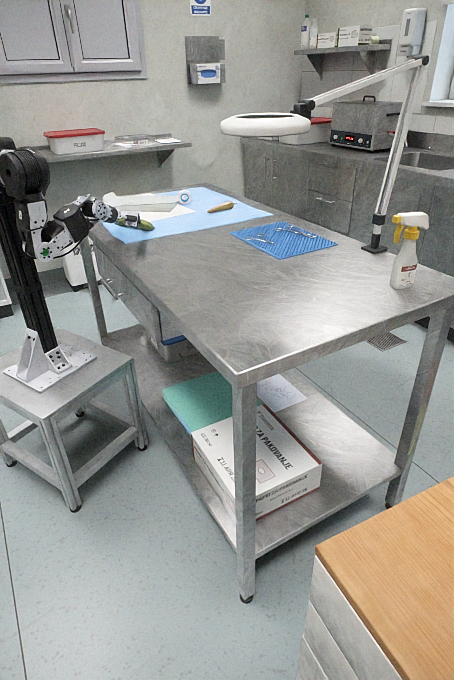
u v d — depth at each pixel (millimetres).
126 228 1601
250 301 1072
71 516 1608
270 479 1297
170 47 3105
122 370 1615
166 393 1768
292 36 3512
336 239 1438
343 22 3191
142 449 1868
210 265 1276
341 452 1539
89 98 2995
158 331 1229
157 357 2083
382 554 629
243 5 3222
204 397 1739
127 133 3218
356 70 3210
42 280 3385
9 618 1311
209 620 1291
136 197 1956
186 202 1858
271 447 1407
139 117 3210
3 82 2715
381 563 617
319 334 931
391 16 2856
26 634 1272
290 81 3677
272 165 3365
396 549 635
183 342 2012
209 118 3474
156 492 1689
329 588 634
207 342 916
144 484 1723
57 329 1840
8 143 1211
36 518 1605
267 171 3514
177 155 3478
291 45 3541
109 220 1432
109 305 3061
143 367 2016
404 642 532
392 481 1525
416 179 2318
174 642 1244
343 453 1535
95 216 1354
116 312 2968
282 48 3515
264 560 1444
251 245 1411
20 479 1762
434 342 1200
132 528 1558
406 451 1420
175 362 2044
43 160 1156
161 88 3196
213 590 1365
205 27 3160
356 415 2029
